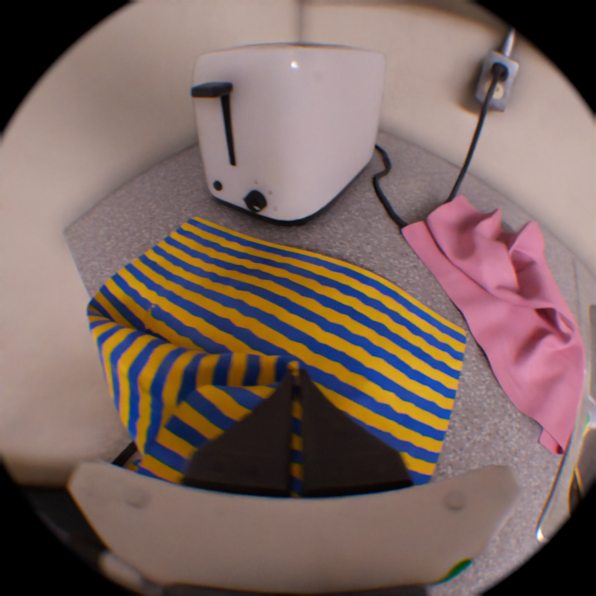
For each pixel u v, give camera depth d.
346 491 0.058
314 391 0.109
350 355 0.184
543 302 0.192
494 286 0.235
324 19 0.318
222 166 0.240
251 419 0.086
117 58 0.183
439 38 0.240
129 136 0.299
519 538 0.101
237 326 0.188
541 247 0.267
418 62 0.305
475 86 0.273
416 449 0.162
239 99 0.167
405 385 0.185
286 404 0.098
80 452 0.533
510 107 0.256
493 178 0.379
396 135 0.462
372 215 0.303
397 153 0.413
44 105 0.142
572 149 0.211
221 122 0.194
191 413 0.116
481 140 0.344
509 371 0.196
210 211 0.298
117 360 0.139
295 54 0.130
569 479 0.119
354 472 0.061
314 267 0.230
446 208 0.296
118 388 0.149
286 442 0.076
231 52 0.139
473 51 0.221
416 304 0.223
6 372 0.250
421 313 0.220
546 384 0.182
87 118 0.217
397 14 0.240
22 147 0.150
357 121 0.235
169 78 0.277
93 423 0.554
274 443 0.074
